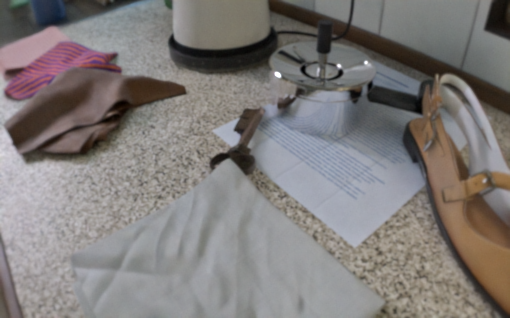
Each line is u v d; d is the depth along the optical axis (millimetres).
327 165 368
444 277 262
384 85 494
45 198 336
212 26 497
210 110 451
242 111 447
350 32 601
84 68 500
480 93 457
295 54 441
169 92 477
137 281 263
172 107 458
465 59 469
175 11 519
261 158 378
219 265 275
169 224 308
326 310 242
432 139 312
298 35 636
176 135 412
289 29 659
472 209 301
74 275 269
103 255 282
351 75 402
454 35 467
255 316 241
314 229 306
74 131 401
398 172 357
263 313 243
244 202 320
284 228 296
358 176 354
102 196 338
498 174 252
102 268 271
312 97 374
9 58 587
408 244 289
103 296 251
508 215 283
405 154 378
